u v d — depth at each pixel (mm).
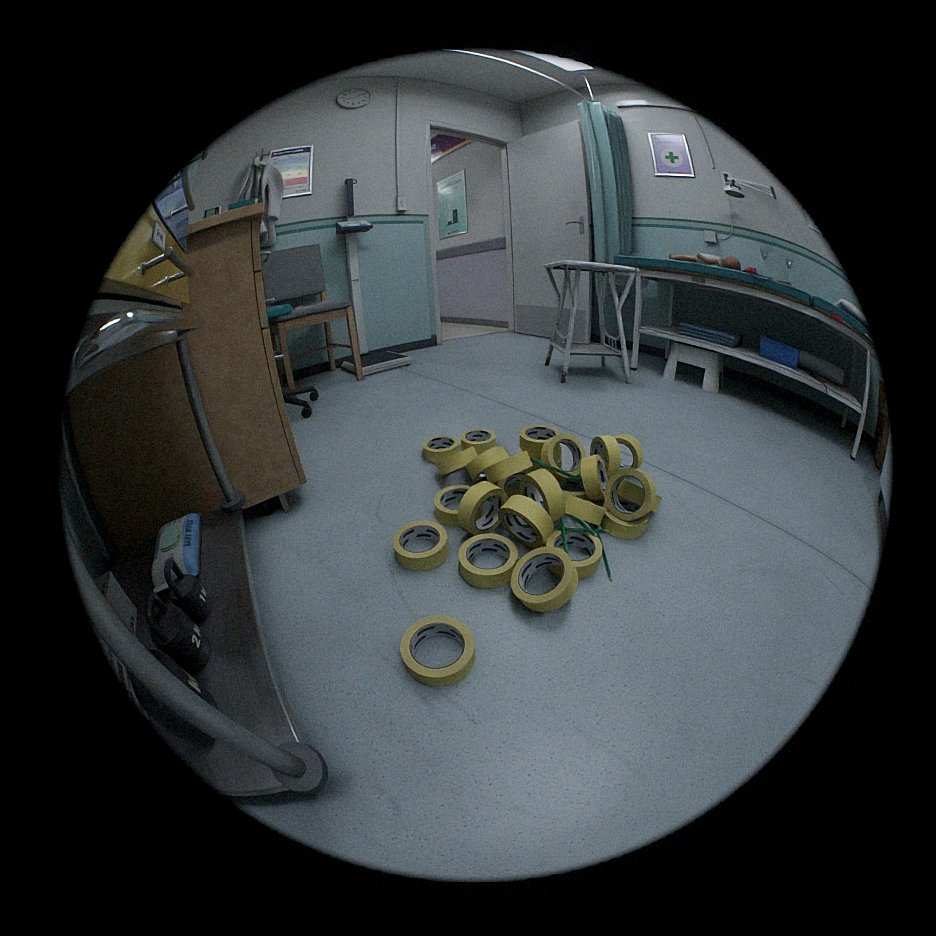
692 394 1461
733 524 634
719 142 860
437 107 1560
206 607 332
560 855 153
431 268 2321
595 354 1556
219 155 852
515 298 2927
